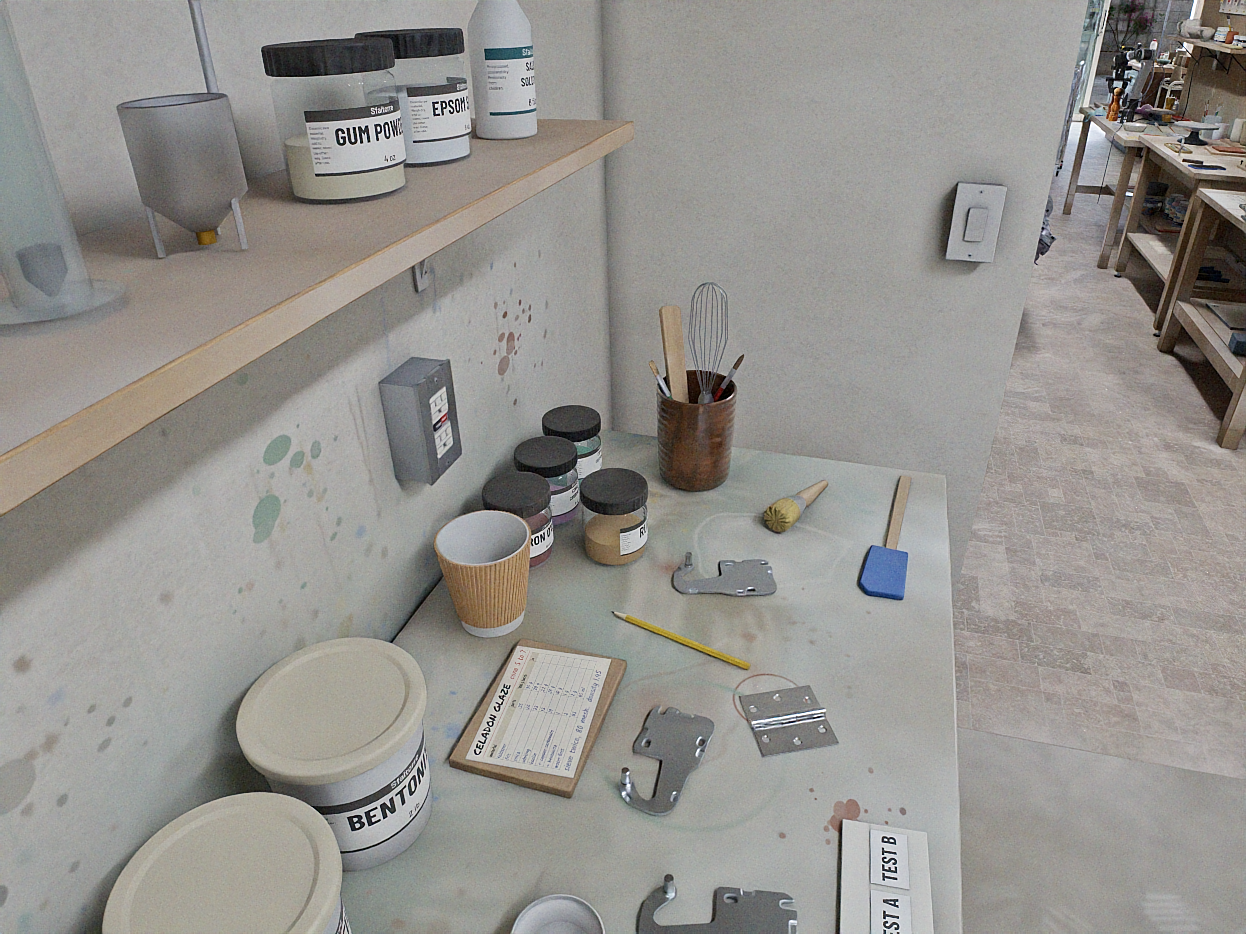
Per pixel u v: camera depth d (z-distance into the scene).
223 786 0.677
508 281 1.086
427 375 0.833
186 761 0.632
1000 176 1.214
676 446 1.112
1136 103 4.876
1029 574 2.394
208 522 0.624
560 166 0.654
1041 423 3.199
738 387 1.518
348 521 0.807
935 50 1.158
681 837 0.687
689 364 1.525
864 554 1.020
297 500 0.726
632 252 1.450
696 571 0.998
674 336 1.137
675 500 1.133
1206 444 3.035
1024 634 2.175
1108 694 1.981
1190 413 3.254
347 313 0.759
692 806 0.713
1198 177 3.538
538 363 1.226
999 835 1.660
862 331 1.396
